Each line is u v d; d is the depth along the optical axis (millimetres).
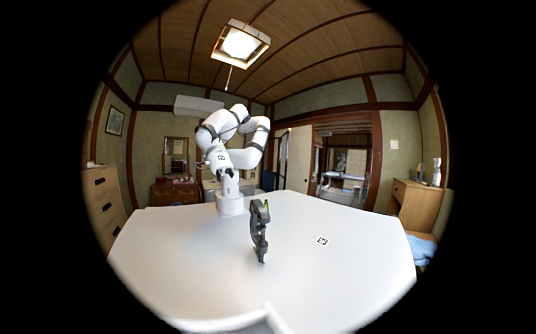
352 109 978
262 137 415
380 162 775
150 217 223
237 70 1123
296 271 163
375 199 796
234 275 144
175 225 250
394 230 183
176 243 180
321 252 215
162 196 934
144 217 204
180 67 771
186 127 1342
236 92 1738
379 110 716
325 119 1331
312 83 1315
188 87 1206
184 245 186
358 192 3002
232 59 601
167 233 199
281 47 708
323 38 480
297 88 1529
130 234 98
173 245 168
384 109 652
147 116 855
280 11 263
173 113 1153
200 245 209
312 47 642
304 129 1639
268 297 98
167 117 1099
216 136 292
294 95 1713
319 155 4715
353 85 903
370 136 2862
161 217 256
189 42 444
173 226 241
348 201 2507
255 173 2305
